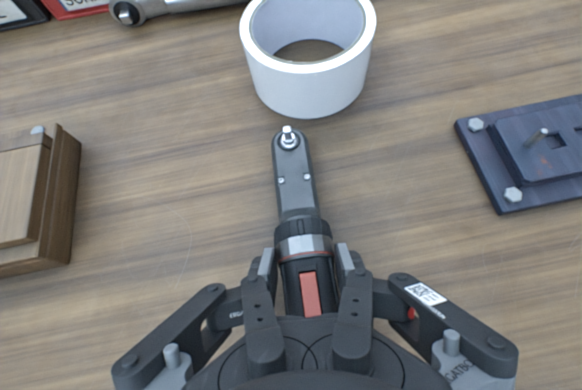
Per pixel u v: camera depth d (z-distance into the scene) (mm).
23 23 340
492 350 98
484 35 283
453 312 117
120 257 229
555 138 222
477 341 102
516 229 213
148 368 105
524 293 197
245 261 220
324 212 229
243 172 248
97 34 329
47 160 229
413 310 143
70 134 261
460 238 214
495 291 199
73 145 261
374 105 263
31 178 215
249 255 221
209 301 138
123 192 251
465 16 294
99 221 242
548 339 186
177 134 269
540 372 180
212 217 235
